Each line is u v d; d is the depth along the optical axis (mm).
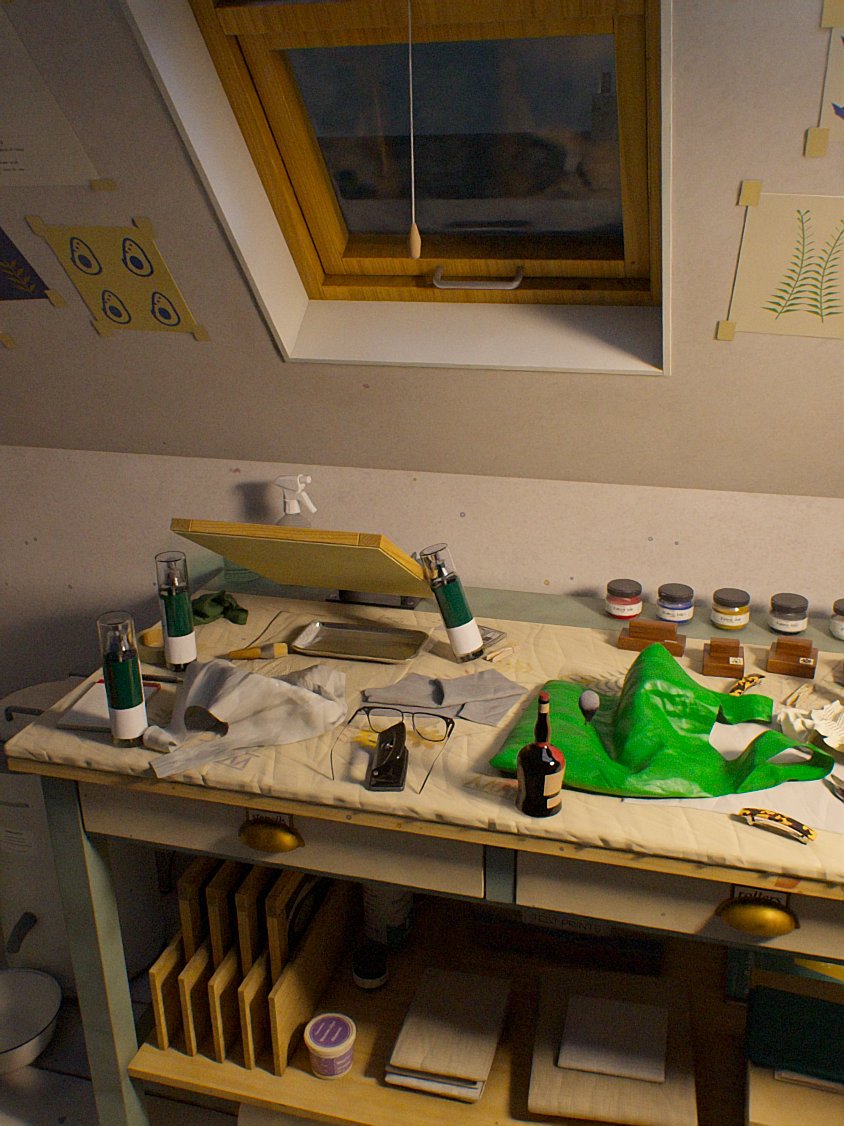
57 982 2231
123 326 1896
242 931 1843
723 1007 1958
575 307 1802
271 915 1811
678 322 1606
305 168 1697
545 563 2114
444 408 1918
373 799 1446
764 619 1976
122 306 1846
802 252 1439
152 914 2387
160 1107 2053
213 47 1503
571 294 1786
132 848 2280
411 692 1712
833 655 1823
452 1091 1763
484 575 2160
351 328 1879
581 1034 1806
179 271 1737
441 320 1847
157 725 1641
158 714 1673
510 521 2103
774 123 1279
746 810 1373
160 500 2312
